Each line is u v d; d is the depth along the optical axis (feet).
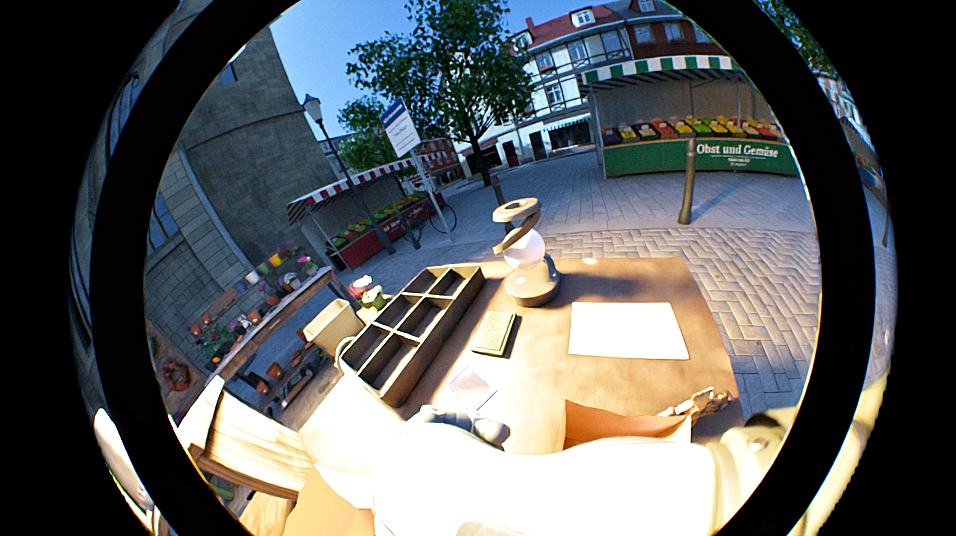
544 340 1.052
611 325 0.940
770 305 1.760
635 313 0.926
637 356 0.747
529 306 1.298
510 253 1.147
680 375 0.587
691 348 0.638
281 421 3.988
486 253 8.291
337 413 1.062
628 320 0.914
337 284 5.912
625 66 5.327
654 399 0.578
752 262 2.569
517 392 0.864
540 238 1.128
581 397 0.729
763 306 1.855
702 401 0.347
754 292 2.148
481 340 1.164
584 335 0.965
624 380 0.701
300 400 4.612
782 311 1.498
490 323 1.257
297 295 4.762
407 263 11.326
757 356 1.487
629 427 0.305
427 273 2.148
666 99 9.585
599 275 1.293
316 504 0.276
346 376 1.360
